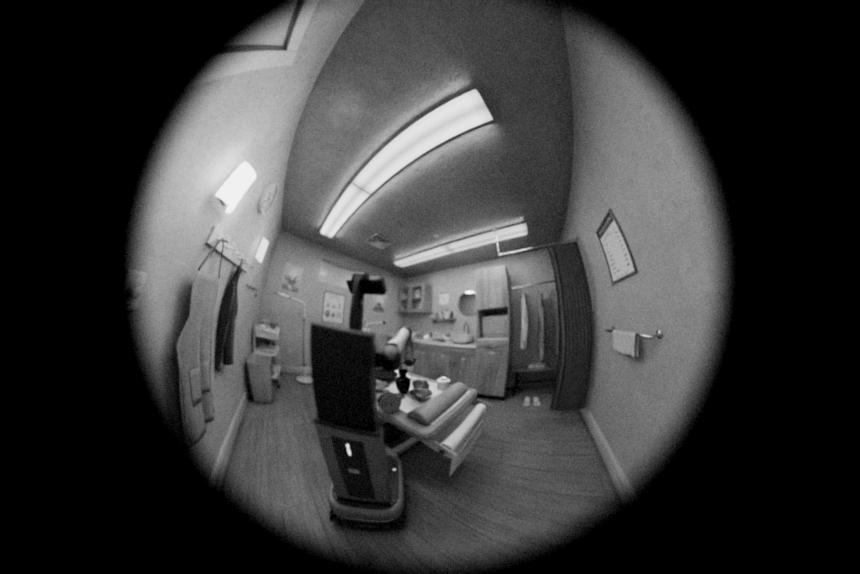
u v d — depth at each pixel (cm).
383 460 21.9
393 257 277.3
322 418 24.3
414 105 48.2
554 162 66.9
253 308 85.6
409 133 65.6
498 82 26.9
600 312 66.1
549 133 46.4
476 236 194.7
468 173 102.8
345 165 88.1
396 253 260.5
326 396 28.6
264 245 84.1
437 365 217.4
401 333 75.1
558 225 142.2
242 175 18.7
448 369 203.6
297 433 36.9
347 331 38.5
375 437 25.4
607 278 55.9
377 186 112.2
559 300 109.3
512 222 158.7
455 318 285.1
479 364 176.4
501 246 219.1
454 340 219.0
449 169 100.9
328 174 92.2
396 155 82.8
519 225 157.9
